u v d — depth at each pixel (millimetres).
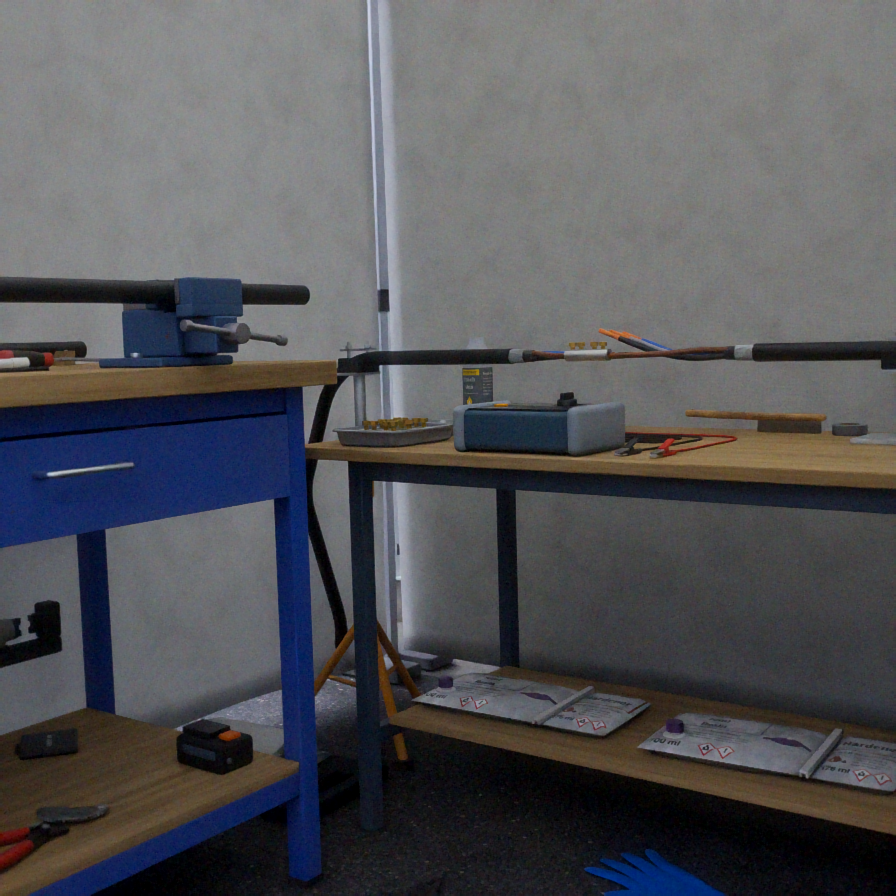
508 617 2544
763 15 2456
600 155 2707
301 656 1937
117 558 2453
